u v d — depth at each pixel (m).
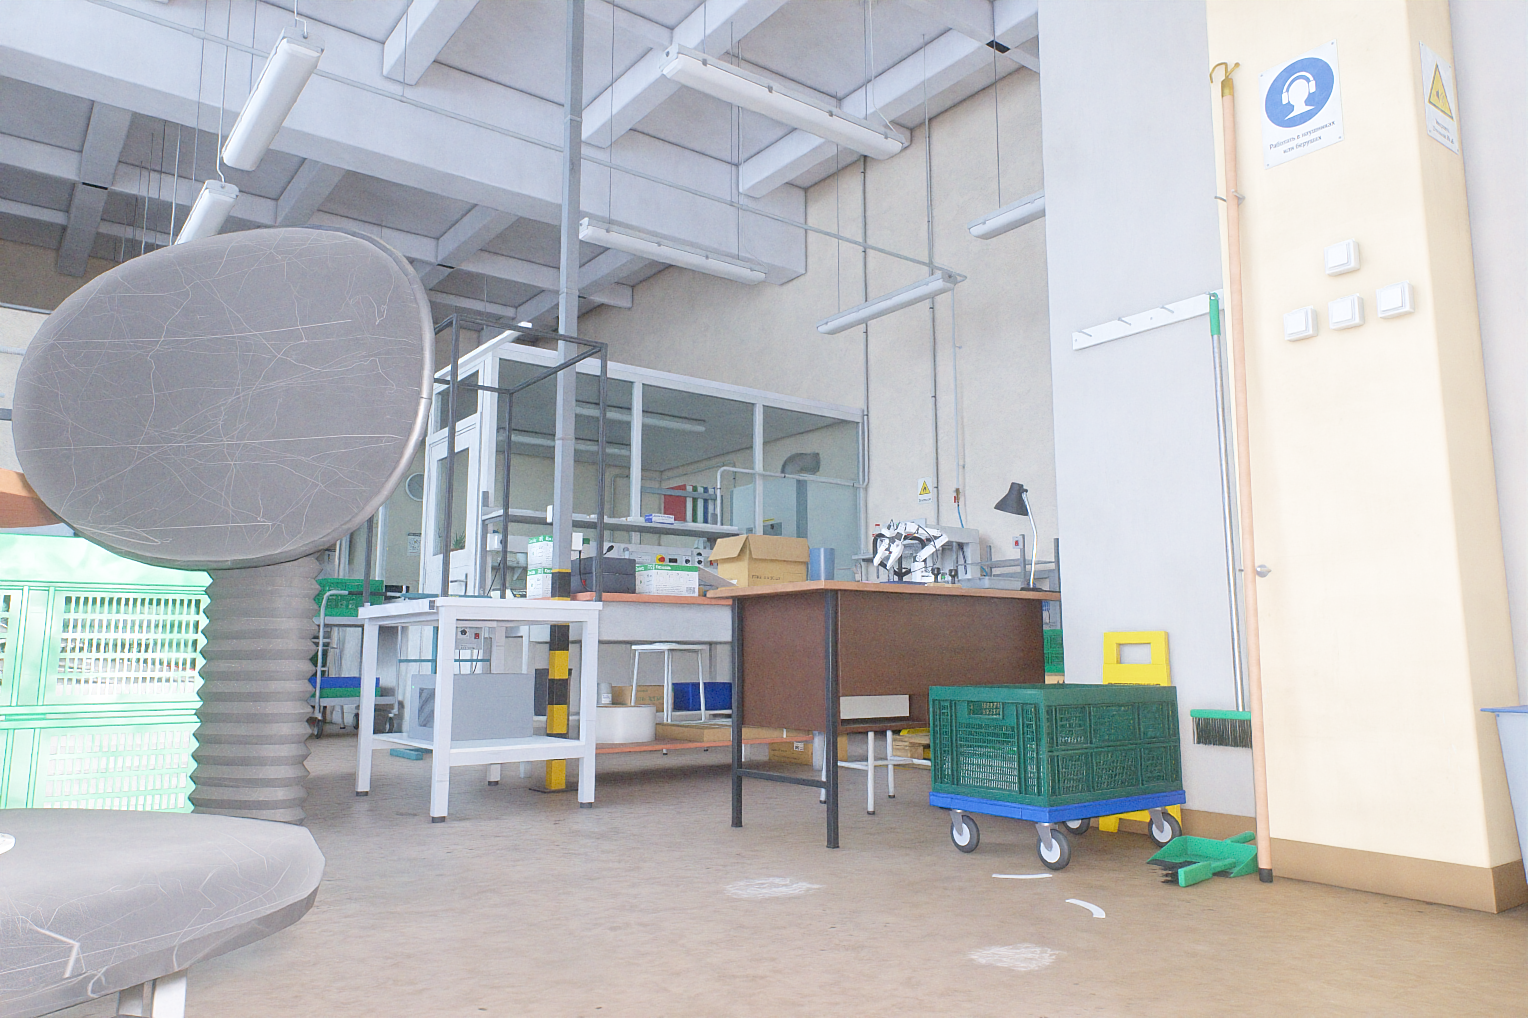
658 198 8.533
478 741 3.808
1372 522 2.490
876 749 6.110
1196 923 2.129
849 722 3.249
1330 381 2.596
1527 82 2.567
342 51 7.105
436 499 7.315
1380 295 2.485
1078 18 3.674
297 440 0.838
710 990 1.701
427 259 10.575
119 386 0.904
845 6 6.880
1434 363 2.416
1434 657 2.362
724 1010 1.605
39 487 0.919
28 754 0.898
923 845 2.999
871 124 4.861
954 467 7.770
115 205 9.904
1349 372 2.562
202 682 0.976
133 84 6.344
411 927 2.108
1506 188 2.581
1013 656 3.486
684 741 4.700
